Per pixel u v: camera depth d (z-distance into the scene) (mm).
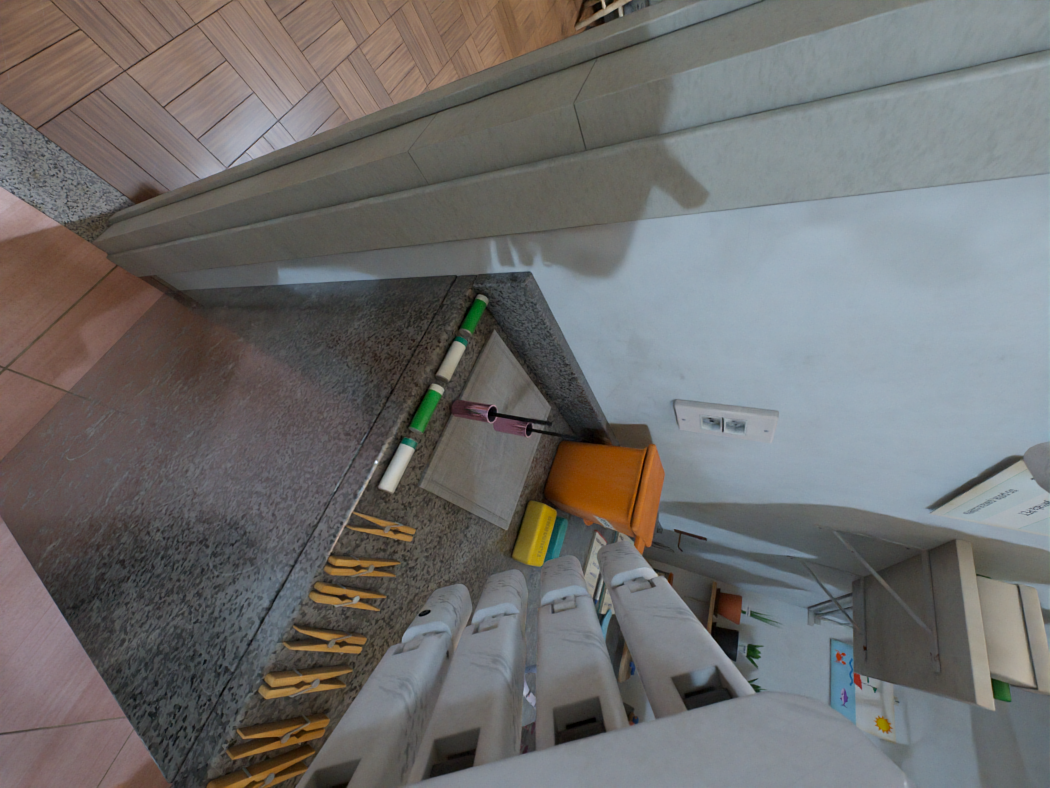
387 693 77
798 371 383
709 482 752
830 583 1170
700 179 243
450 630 105
